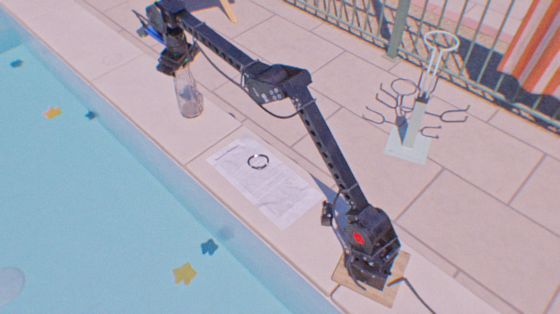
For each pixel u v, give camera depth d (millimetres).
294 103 853
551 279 1550
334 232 1106
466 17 2718
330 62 2437
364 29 2490
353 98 2226
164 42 1201
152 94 1485
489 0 1871
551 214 1733
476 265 1591
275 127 2096
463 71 2362
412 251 1065
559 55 1747
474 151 1967
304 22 2719
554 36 1712
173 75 1252
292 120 2126
